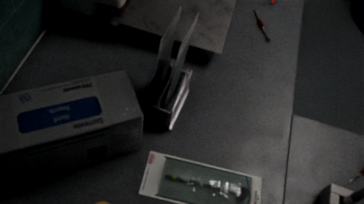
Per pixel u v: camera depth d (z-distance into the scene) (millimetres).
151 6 836
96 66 780
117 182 643
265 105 788
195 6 859
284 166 711
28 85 728
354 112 2007
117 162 664
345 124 1951
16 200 601
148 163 670
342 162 736
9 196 603
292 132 759
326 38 2317
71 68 767
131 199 630
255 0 984
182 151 696
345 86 2107
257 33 912
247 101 787
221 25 835
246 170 694
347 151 752
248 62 852
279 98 805
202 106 762
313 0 2519
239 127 746
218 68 828
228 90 796
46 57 774
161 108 673
